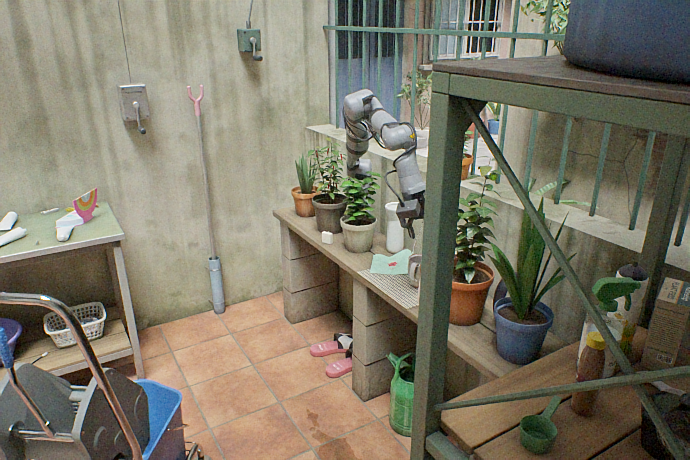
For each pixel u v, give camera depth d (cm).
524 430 96.8
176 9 232.7
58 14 211.1
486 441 95.8
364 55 244.6
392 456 194.9
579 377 99.5
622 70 57.5
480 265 171.9
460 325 166.5
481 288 159.0
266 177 282.2
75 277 248.1
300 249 263.2
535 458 91.7
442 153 78.5
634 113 52.4
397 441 202.0
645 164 140.9
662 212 120.2
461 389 210.7
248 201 281.4
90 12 216.5
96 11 217.4
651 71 53.8
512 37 169.5
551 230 156.8
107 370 126.8
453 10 637.9
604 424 99.2
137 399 142.0
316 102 282.9
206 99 252.3
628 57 56.0
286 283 272.1
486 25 178.4
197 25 239.3
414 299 181.4
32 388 132.2
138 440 143.9
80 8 214.2
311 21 266.6
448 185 80.8
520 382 110.5
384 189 229.8
